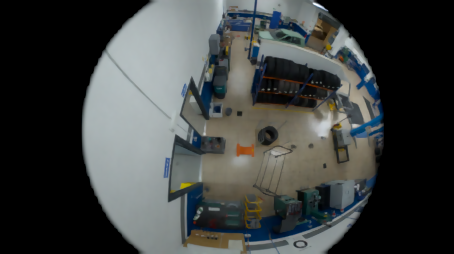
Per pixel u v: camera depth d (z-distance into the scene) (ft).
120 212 1.417
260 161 11.536
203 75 9.400
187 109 13.834
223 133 12.664
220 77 12.292
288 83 9.992
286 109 13.935
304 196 8.603
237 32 22.963
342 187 6.661
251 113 13.621
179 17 3.418
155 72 3.166
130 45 1.639
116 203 1.406
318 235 3.948
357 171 10.252
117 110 1.819
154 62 2.963
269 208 9.672
